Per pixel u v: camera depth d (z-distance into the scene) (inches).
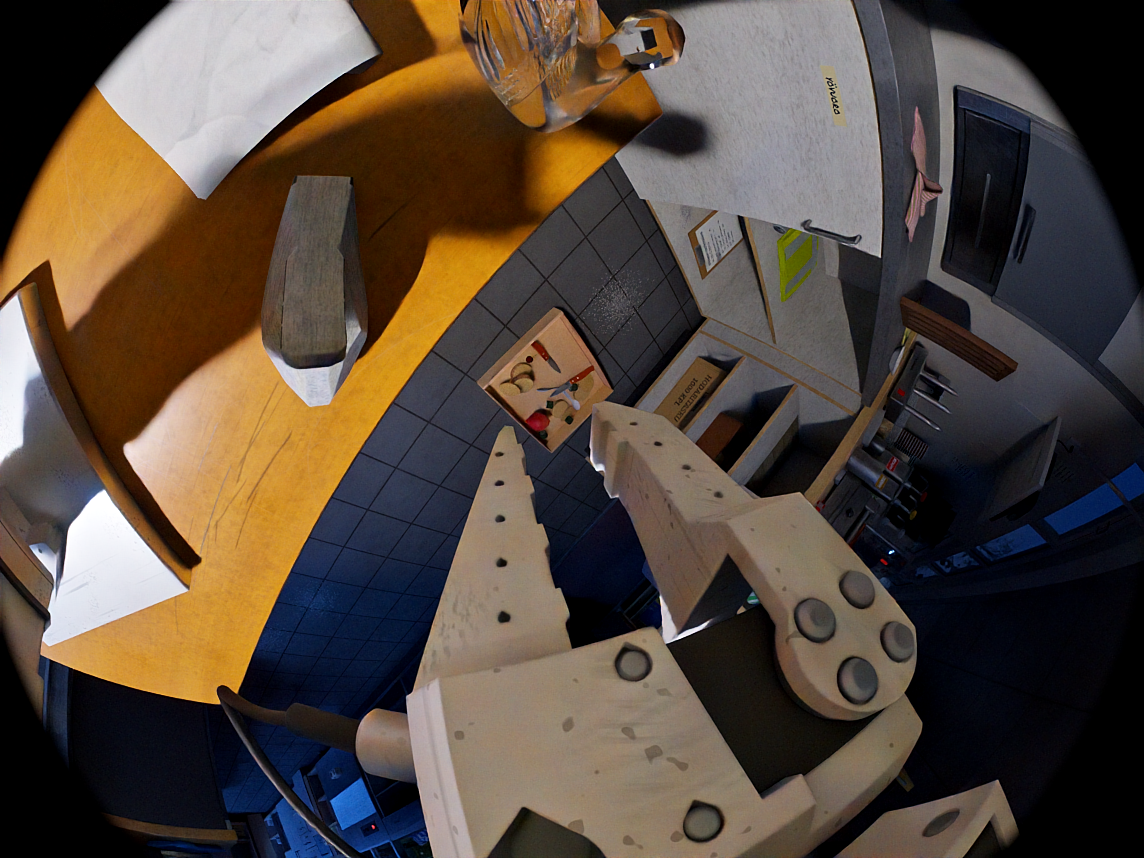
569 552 85.16
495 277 40.98
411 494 51.03
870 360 32.48
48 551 2.03
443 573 64.29
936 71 10.13
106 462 3.38
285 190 3.82
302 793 71.18
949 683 53.72
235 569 6.37
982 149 12.08
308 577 47.04
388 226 5.15
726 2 10.80
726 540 2.04
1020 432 30.40
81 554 2.97
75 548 2.84
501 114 4.91
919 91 10.10
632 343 59.80
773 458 58.39
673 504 2.67
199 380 4.38
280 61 1.98
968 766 24.39
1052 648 22.20
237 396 4.98
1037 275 14.95
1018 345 23.66
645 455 3.17
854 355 42.04
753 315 53.25
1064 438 21.39
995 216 15.98
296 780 75.04
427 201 5.26
